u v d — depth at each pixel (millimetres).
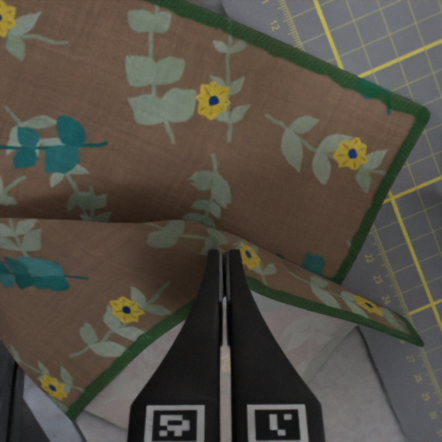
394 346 447
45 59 377
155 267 381
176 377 306
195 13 382
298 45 393
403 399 458
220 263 357
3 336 439
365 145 410
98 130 393
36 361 433
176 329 434
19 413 1164
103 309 406
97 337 416
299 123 402
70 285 402
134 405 297
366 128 407
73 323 415
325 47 394
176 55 385
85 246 384
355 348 449
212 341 320
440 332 447
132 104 387
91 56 378
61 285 404
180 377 306
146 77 384
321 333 442
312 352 446
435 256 433
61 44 375
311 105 401
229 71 391
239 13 386
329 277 425
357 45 395
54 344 424
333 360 451
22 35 372
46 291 409
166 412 293
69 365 427
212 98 392
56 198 407
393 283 436
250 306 335
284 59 393
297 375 307
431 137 413
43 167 401
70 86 383
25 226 390
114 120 391
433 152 415
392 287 436
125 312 404
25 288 411
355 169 412
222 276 352
